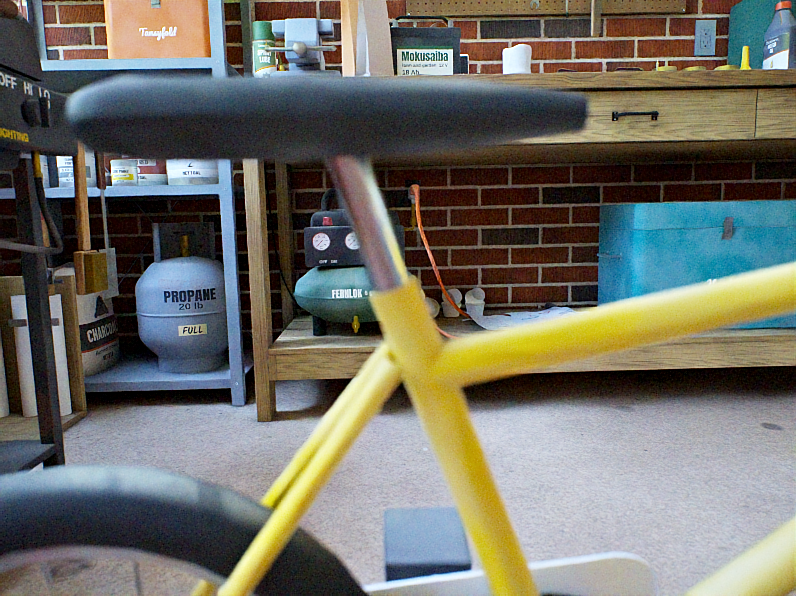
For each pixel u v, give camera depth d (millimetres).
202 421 1676
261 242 1593
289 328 1929
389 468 1335
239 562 357
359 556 991
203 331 1841
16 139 964
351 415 335
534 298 2220
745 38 2000
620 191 2177
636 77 1523
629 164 2168
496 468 1322
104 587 923
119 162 1746
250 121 267
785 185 2189
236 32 2073
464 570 488
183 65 1685
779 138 1578
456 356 342
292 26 1451
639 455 1375
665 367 1667
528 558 974
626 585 457
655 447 1419
